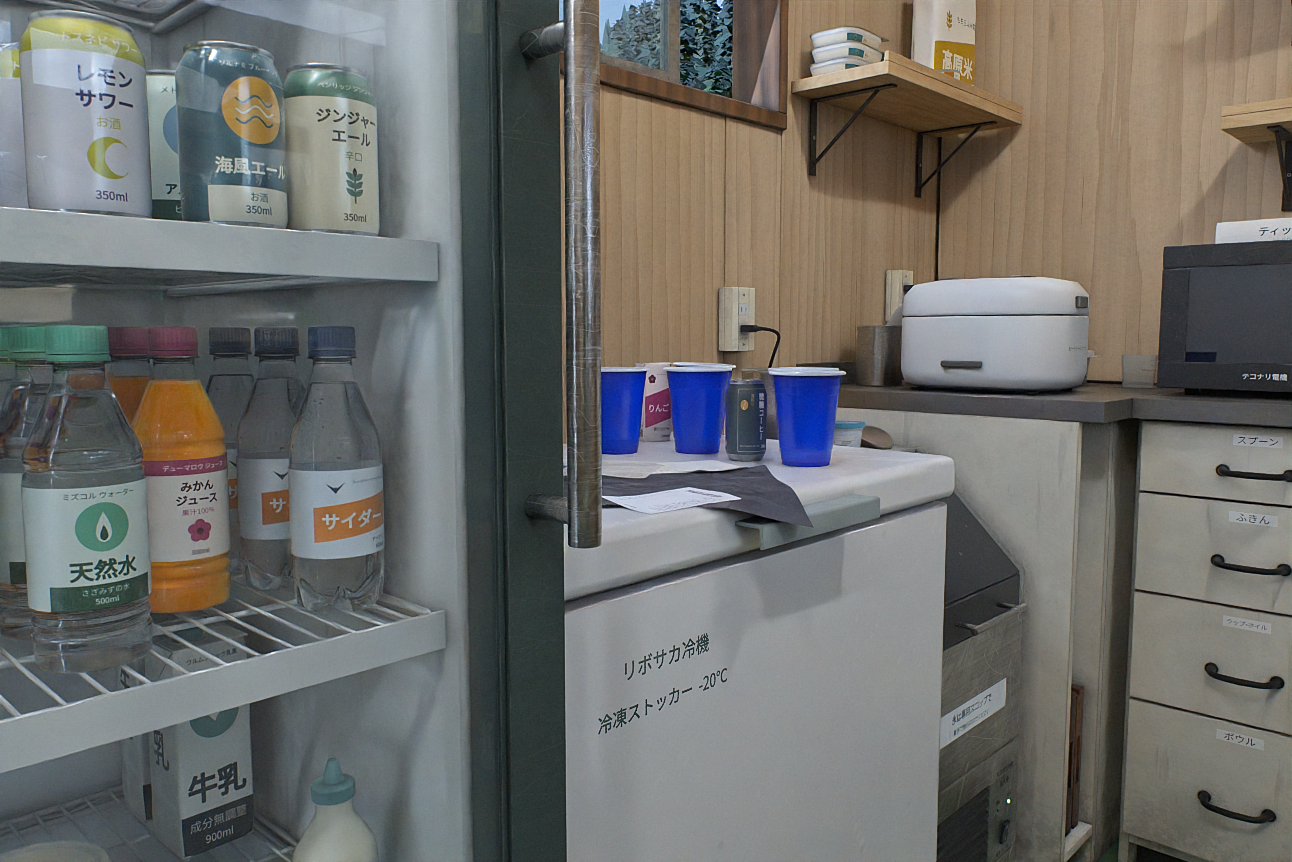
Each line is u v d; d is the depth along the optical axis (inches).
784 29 74.54
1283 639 61.97
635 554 33.11
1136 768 68.76
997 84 90.56
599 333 23.55
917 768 49.95
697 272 69.77
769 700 39.80
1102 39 83.94
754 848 39.70
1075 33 85.45
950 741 59.10
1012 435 66.92
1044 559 65.98
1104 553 69.27
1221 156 78.33
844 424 67.05
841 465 47.06
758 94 75.94
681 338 68.96
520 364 24.83
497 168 24.10
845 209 83.45
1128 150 83.11
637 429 51.60
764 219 75.16
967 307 70.20
